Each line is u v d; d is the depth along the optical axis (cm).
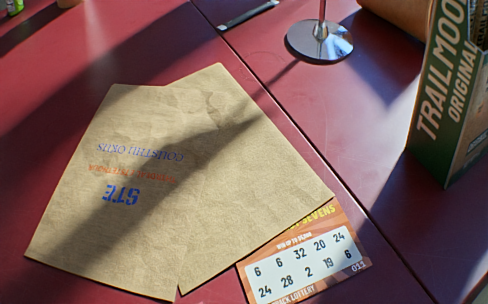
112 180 35.4
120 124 40.2
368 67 47.5
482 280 28.3
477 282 28.1
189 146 38.1
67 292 27.8
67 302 27.3
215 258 30.3
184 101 42.6
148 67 47.5
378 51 50.0
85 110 42.3
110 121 40.6
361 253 30.5
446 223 32.2
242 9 57.0
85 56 49.9
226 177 35.7
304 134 39.7
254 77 45.8
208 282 29.1
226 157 37.3
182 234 31.5
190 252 30.6
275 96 43.5
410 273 29.2
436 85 32.6
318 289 28.6
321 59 47.7
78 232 31.5
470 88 29.1
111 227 32.0
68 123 40.9
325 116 41.4
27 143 38.9
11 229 31.4
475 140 33.8
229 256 30.3
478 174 35.9
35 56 50.9
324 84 45.0
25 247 30.2
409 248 30.7
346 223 32.5
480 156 37.0
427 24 46.3
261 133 39.4
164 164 36.5
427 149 35.7
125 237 31.4
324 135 39.5
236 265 30.1
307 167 36.4
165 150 37.7
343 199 34.2
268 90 44.3
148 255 30.3
